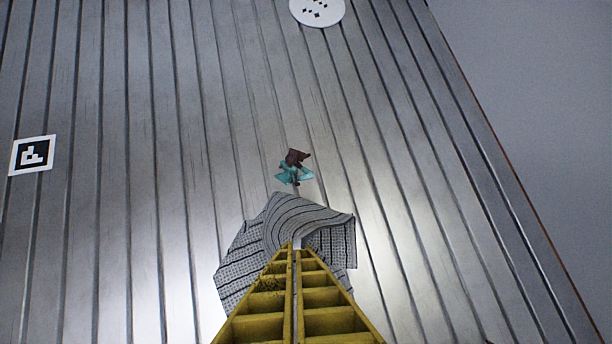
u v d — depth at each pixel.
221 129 0.507
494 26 0.496
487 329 0.417
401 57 0.597
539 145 0.459
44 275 0.404
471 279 0.442
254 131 0.510
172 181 0.466
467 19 0.553
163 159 0.479
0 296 0.391
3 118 0.486
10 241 0.417
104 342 0.379
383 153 0.512
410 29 0.629
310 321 0.104
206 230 0.441
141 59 0.551
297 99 0.555
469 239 0.465
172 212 0.448
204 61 0.559
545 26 0.412
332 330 0.106
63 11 0.581
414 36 0.622
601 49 0.352
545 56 0.420
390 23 0.631
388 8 0.648
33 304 0.390
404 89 0.567
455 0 0.573
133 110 0.509
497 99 0.521
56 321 0.384
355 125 0.530
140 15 0.591
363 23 0.626
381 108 0.547
